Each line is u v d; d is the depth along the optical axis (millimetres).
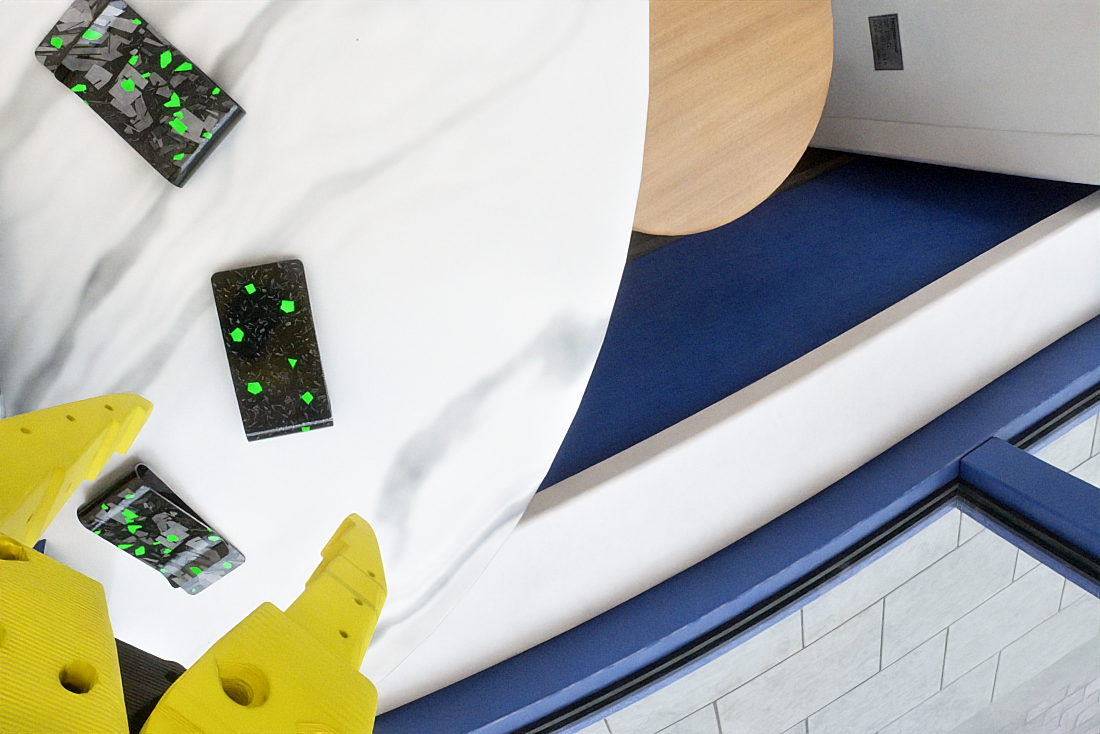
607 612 521
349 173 165
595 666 478
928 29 624
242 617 203
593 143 179
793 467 520
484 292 186
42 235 149
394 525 205
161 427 174
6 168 142
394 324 182
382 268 176
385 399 189
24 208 146
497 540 218
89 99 140
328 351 180
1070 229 526
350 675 68
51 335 158
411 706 500
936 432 547
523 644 508
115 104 141
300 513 195
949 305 510
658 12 455
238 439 182
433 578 217
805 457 520
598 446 574
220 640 58
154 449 176
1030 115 557
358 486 197
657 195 505
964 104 622
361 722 60
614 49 171
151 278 160
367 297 177
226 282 163
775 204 917
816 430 512
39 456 81
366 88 159
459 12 158
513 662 508
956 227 669
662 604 508
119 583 188
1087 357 546
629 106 178
